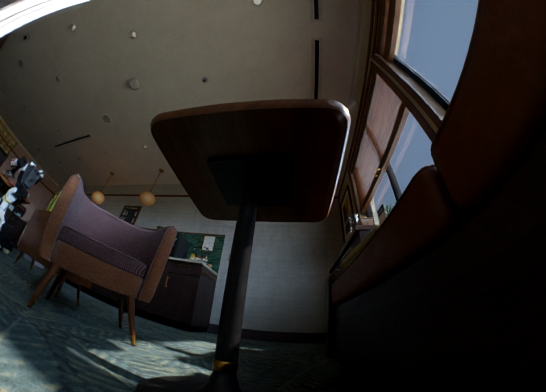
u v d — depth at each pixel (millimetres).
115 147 3411
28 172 1561
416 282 237
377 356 299
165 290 2228
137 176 4142
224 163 647
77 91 2298
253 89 2423
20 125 2702
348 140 2754
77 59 1835
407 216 263
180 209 3737
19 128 2777
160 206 3839
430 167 224
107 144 3345
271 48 1958
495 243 105
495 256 103
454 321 136
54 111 2559
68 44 1588
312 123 518
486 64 83
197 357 792
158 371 444
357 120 2211
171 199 3917
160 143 617
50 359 186
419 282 229
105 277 723
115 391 219
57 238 633
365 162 2181
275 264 2924
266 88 2397
